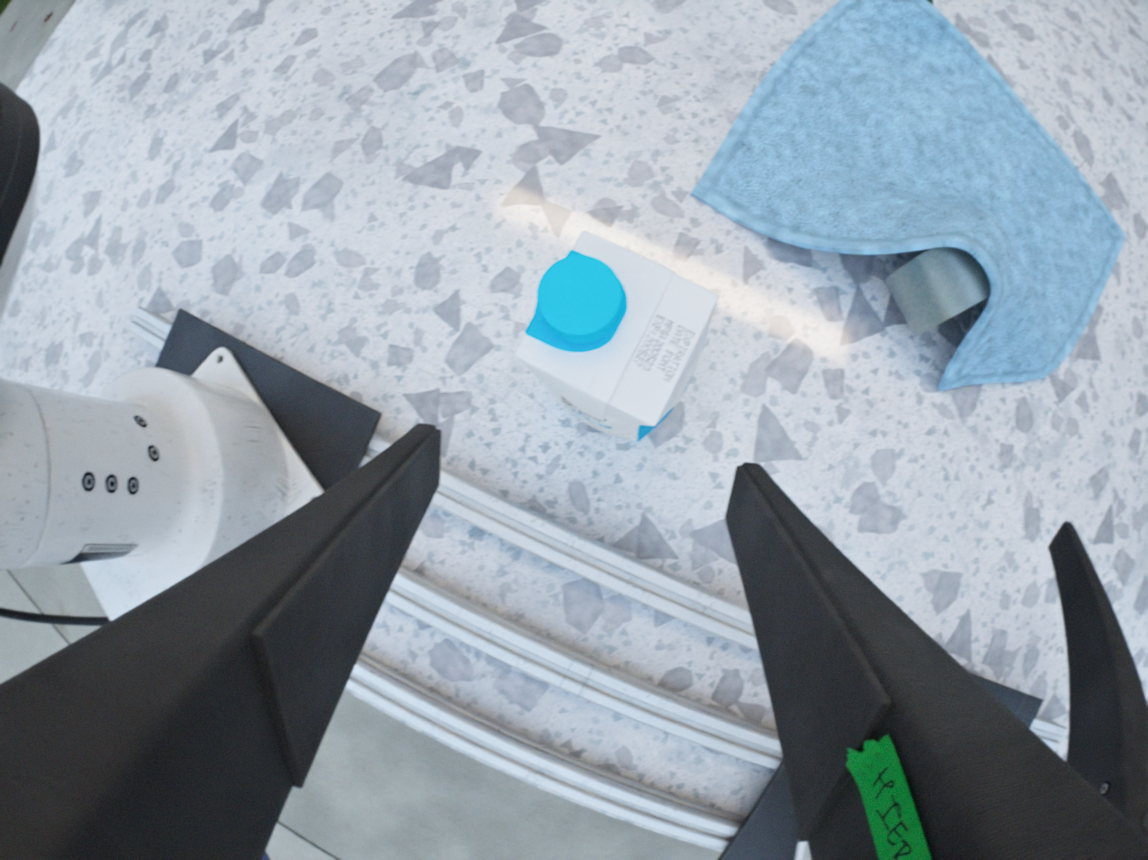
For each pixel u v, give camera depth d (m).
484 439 0.366
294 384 0.351
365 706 1.203
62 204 0.420
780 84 0.372
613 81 0.385
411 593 0.340
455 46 0.397
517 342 0.370
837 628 0.057
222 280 0.392
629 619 0.349
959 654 0.328
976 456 0.341
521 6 0.398
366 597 0.074
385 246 0.383
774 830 0.302
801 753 0.058
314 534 0.063
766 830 0.302
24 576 1.308
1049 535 0.330
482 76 0.392
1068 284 0.342
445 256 0.379
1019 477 0.337
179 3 0.437
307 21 0.414
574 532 0.342
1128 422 0.331
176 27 0.432
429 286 0.378
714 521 0.351
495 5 0.400
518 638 0.332
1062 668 0.318
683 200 0.372
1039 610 0.325
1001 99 0.358
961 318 0.351
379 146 0.392
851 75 0.370
